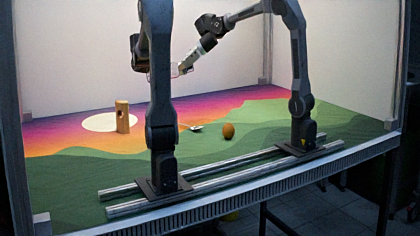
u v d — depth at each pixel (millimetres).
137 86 1827
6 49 718
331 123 1486
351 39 1611
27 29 1554
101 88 1744
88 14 1672
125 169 1137
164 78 923
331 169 1165
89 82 1713
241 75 2109
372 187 2744
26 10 1542
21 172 751
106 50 1733
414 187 2818
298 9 1172
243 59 2102
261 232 2295
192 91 1974
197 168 1090
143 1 910
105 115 1655
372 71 1517
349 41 1623
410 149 2520
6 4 700
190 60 1407
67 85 1667
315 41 1821
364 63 1554
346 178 2857
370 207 2612
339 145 1236
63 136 1404
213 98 1898
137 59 1164
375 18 1482
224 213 979
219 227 2505
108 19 1719
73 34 1652
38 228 783
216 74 2030
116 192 966
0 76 710
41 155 1228
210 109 1721
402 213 2485
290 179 1080
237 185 1030
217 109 1718
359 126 1435
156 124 938
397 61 1362
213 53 2005
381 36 1462
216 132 1435
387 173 1425
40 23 1577
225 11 2008
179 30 1895
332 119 1532
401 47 1337
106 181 1060
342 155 1192
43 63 1604
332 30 1712
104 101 1758
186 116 1630
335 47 1703
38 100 1612
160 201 935
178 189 949
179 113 1672
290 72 2013
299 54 1150
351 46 1614
